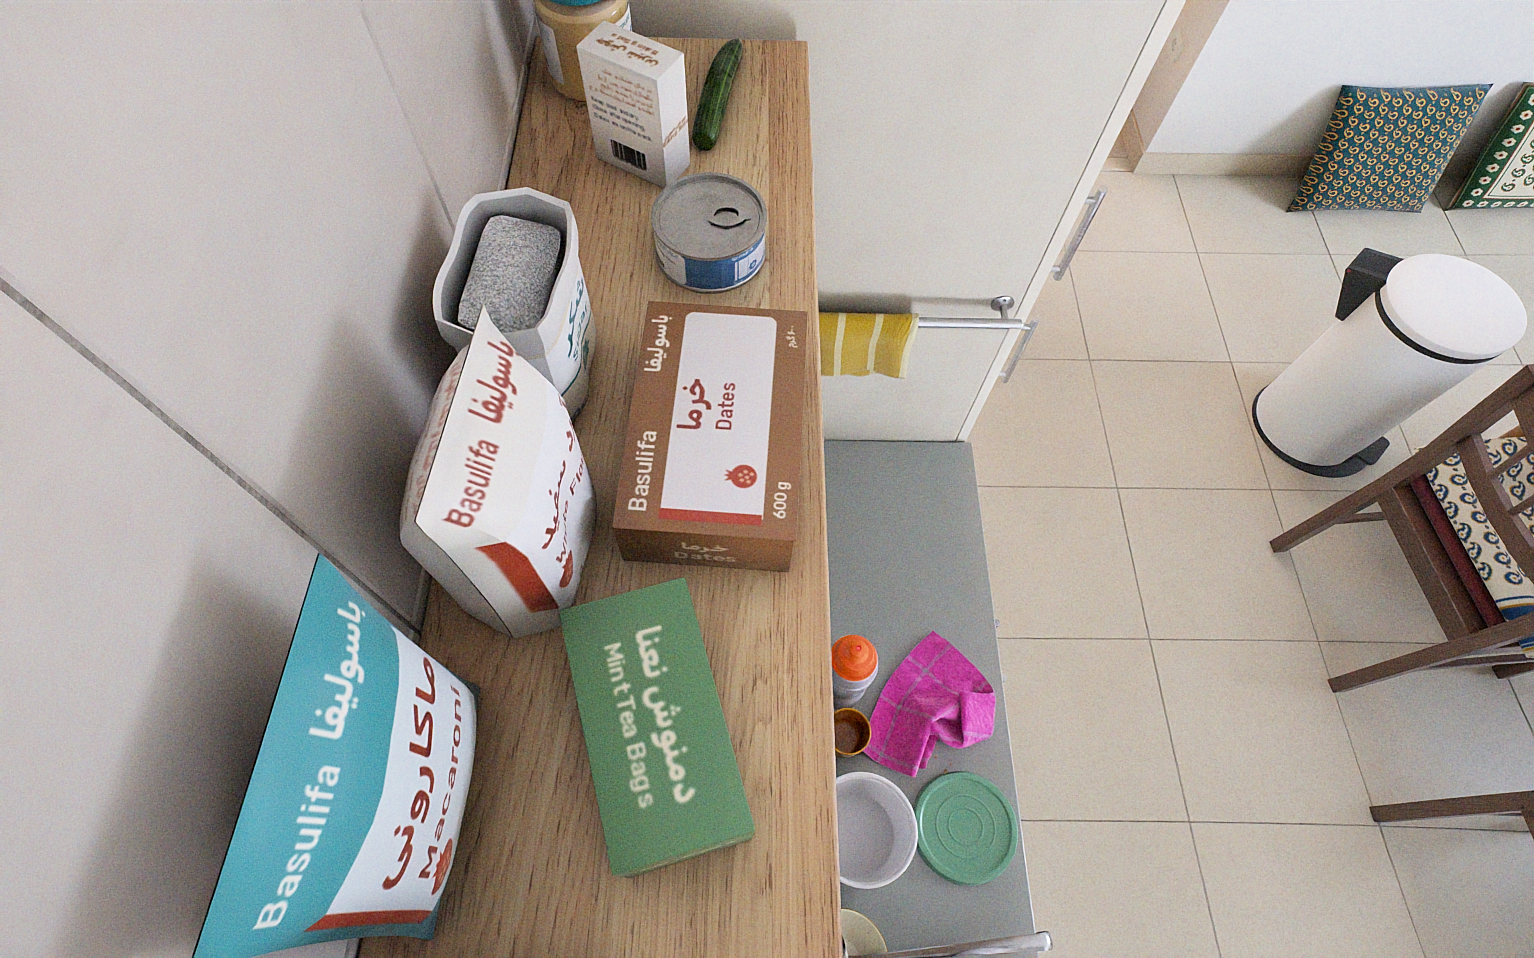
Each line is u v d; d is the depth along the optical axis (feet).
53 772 0.803
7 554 0.749
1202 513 8.003
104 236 0.853
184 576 0.979
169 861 0.964
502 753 1.587
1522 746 7.072
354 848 1.008
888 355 3.863
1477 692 7.269
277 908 0.911
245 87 1.087
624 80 2.015
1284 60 8.780
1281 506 8.054
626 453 1.689
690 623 1.493
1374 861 6.635
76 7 0.823
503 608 1.552
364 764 1.024
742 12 2.565
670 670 1.454
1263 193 9.961
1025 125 2.932
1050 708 7.127
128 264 0.886
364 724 1.033
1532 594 5.967
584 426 1.920
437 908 1.445
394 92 1.561
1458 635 6.147
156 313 0.927
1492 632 5.881
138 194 0.900
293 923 0.940
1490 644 5.907
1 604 0.744
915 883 3.846
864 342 3.801
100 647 0.855
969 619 4.433
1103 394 8.607
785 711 1.634
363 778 1.019
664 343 1.815
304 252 1.235
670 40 2.549
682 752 1.391
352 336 1.391
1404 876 6.593
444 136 1.804
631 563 1.769
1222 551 7.826
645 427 1.717
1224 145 9.747
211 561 1.028
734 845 1.521
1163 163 9.932
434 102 1.743
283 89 1.175
